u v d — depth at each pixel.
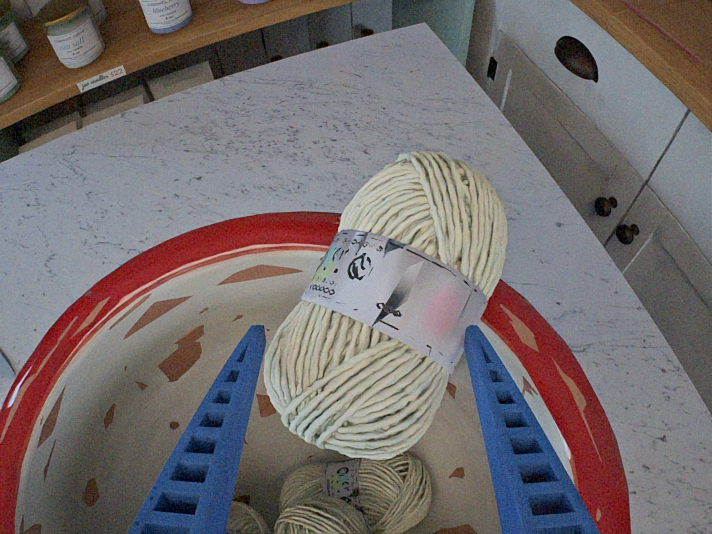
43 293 0.542
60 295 0.541
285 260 0.262
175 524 0.102
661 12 0.621
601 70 0.698
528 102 0.923
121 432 0.300
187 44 0.710
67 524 0.230
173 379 0.330
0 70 0.618
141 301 0.245
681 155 0.617
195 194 0.608
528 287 0.534
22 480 0.198
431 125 0.657
